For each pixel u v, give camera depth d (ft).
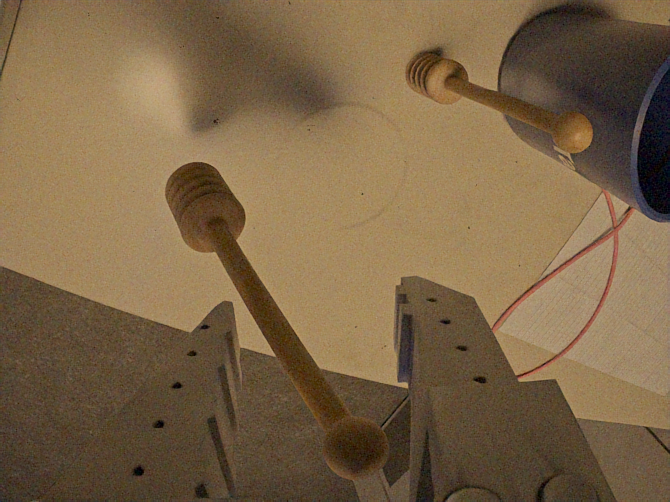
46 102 0.556
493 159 0.803
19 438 4.433
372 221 0.796
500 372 0.236
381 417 5.776
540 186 0.862
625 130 0.478
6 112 0.542
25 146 0.573
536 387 0.177
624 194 0.539
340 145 0.716
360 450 0.250
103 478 0.167
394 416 5.697
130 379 4.448
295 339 0.325
